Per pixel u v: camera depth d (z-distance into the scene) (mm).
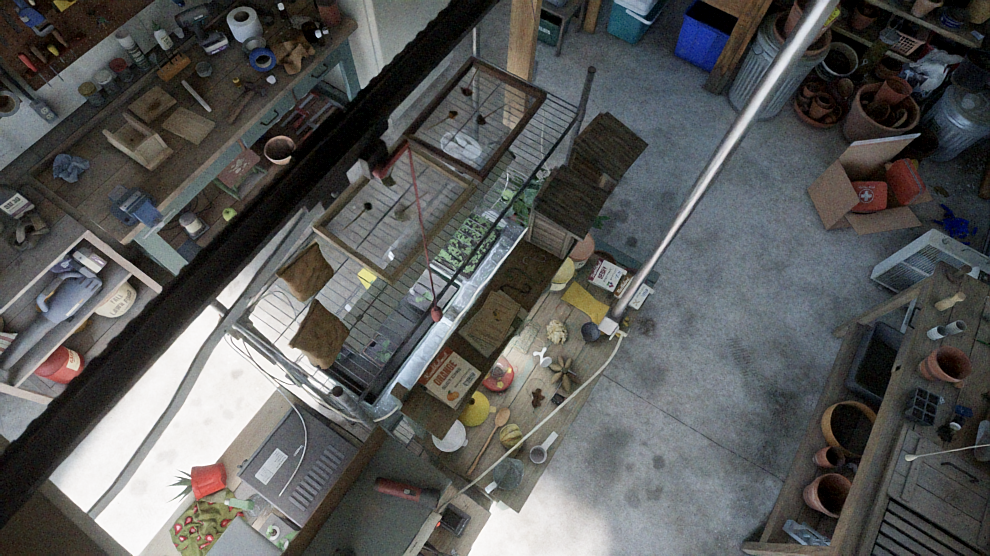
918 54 3830
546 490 2890
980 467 2133
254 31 2874
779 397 3122
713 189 3686
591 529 2818
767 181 3725
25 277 2336
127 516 2783
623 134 1656
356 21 3090
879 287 3407
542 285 1682
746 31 3516
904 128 3558
